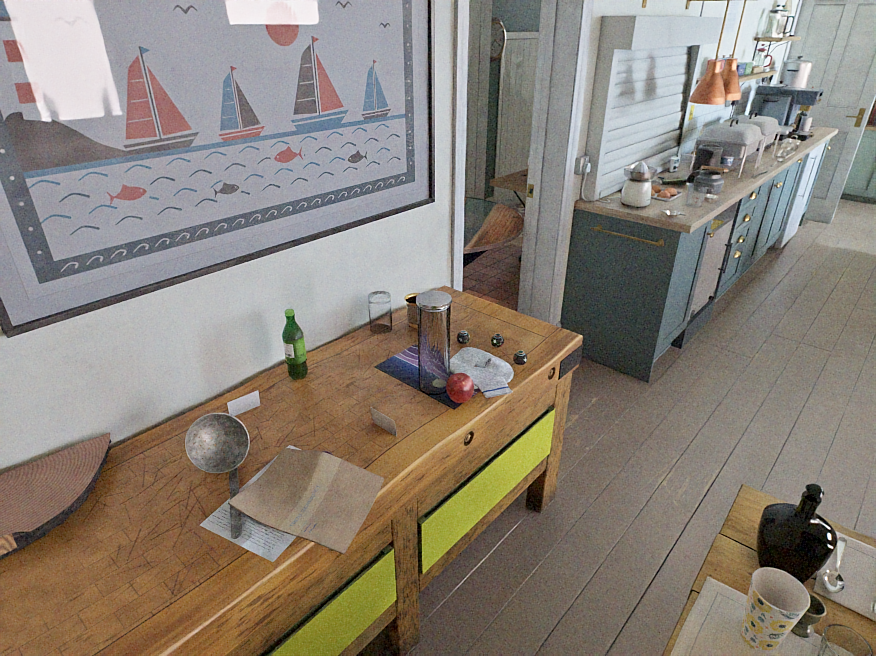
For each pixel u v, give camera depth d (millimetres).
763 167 3666
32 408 1298
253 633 1161
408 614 1659
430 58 1839
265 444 1459
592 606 1907
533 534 2173
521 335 1953
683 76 3457
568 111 2661
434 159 2002
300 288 1778
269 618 1159
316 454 1343
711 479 2437
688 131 3910
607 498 2338
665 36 2783
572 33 2515
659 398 2958
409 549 1538
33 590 1074
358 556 1363
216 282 1549
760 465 2515
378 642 1795
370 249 1956
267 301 1699
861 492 2372
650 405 2904
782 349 3403
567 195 2872
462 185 2206
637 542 2142
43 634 996
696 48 3434
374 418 1511
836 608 1084
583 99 2715
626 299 2984
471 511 1742
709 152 3230
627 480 2430
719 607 1084
